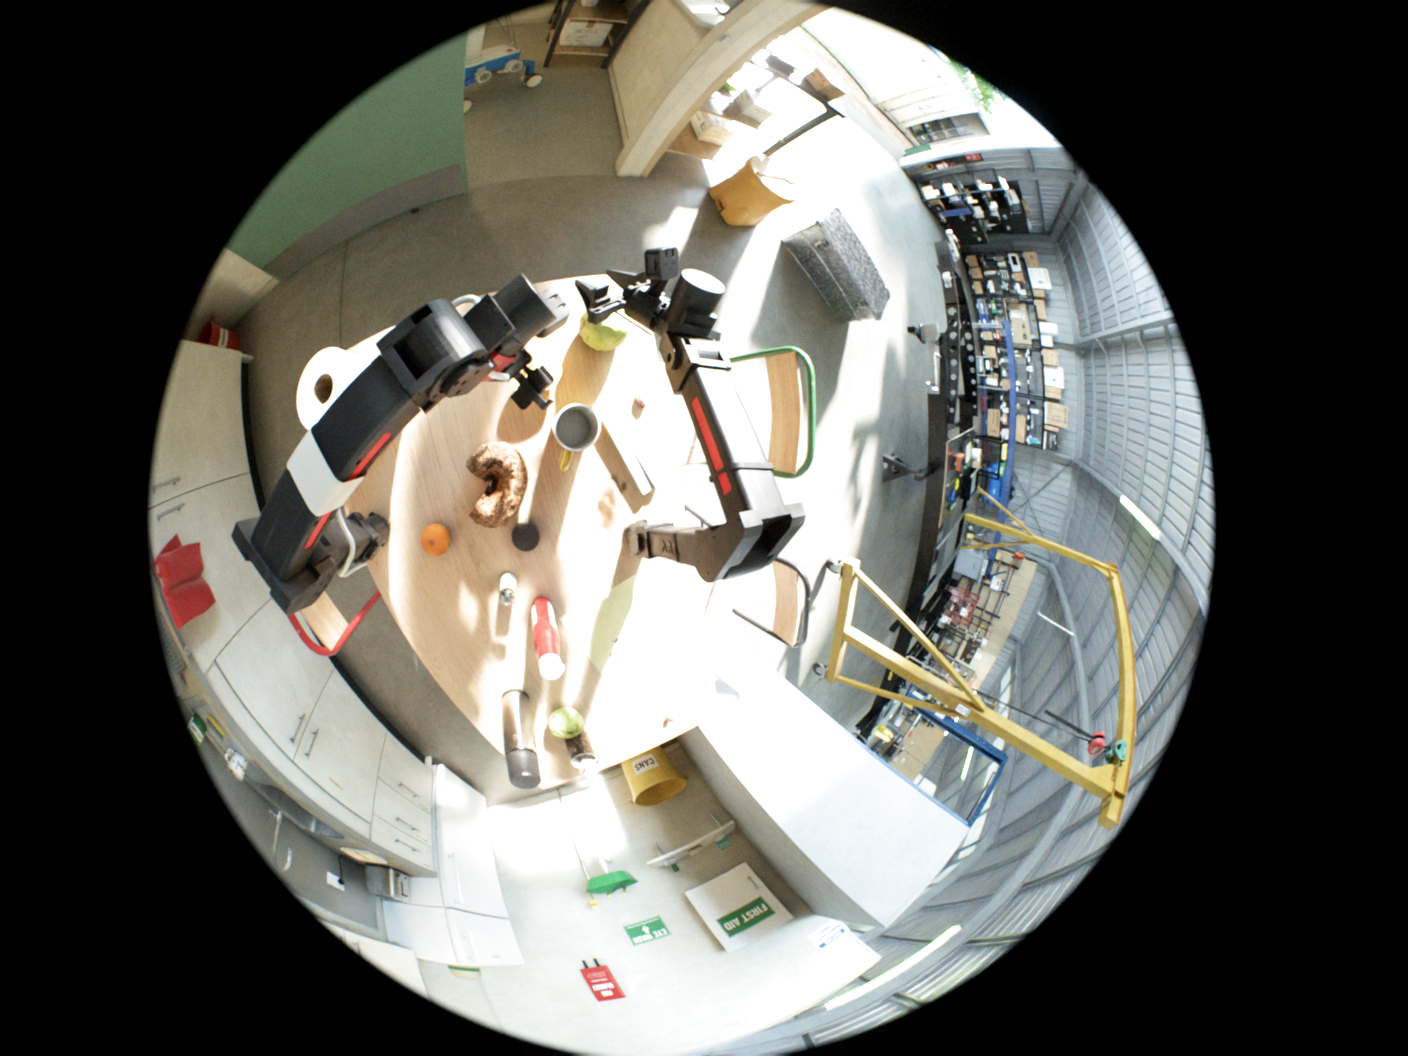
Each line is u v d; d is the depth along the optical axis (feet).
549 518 1.946
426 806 2.688
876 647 6.595
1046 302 6.971
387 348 0.398
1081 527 9.133
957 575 20.875
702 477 5.242
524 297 0.639
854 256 4.165
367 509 1.293
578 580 2.157
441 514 1.582
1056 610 11.300
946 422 6.440
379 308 2.079
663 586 2.516
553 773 2.532
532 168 2.203
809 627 8.298
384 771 2.303
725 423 1.024
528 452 1.769
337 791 1.074
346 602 2.779
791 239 4.364
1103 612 4.820
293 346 1.310
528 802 5.221
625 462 2.028
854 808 2.034
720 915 2.374
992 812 6.885
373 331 2.161
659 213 3.442
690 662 2.921
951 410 11.003
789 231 4.511
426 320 0.438
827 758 2.752
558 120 1.773
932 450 7.180
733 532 0.936
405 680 3.499
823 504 7.026
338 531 0.715
